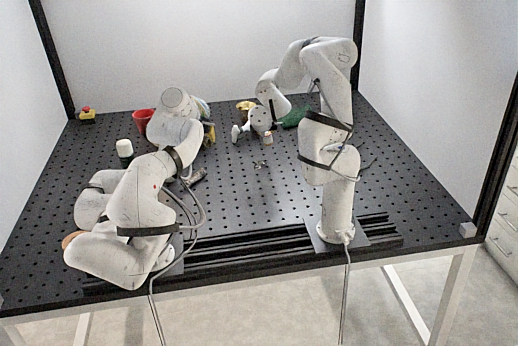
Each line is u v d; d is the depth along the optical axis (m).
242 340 2.135
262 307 2.299
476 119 1.375
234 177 1.730
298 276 1.366
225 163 1.821
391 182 1.665
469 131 1.421
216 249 1.348
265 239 1.373
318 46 1.126
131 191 0.883
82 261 0.857
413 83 1.764
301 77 1.306
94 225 1.043
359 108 2.230
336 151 1.195
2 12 1.631
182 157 0.991
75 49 2.078
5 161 1.511
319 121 1.127
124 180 0.907
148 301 1.310
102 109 2.269
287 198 1.601
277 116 1.469
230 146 1.940
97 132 2.104
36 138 1.800
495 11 1.224
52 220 1.539
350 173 1.212
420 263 2.527
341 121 1.093
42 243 1.445
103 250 0.868
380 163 1.781
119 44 2.100
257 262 1.301
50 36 2.012
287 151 1.887
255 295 2.368
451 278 1.547
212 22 2.119
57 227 1.505
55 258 1.377
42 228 1.504
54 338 2.181
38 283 1.290
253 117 1.457
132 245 1.362
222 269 1.295
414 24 1.694
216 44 2.183
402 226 1.449
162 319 2.256
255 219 1.505
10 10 1.703
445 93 1.536
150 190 0.914
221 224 1.489
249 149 1.912
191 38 2.145
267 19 2.158
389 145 1.905
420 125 1.750
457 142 1.499
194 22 2.104
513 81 1.188
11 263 1.365
